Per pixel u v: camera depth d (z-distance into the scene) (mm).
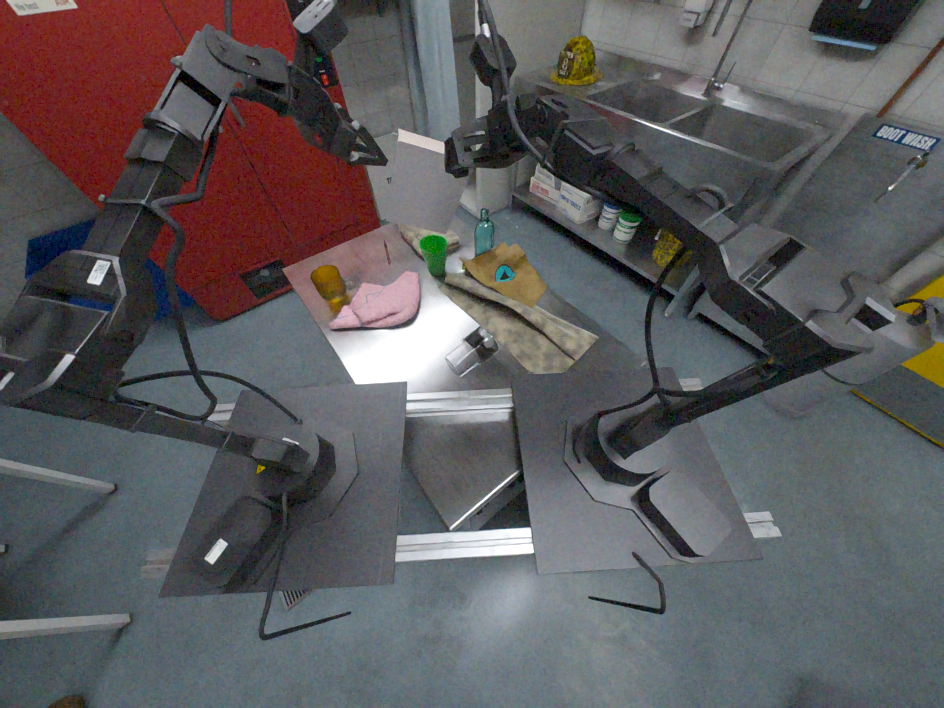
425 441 698
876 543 1316
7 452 1597
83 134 1245
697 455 625
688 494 535
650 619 1192
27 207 1730
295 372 1845
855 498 1416
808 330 240
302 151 1730
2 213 1690
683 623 1184
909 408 1550
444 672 1119
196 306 2161
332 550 543
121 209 282
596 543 543
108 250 272
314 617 1211
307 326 2043
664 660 1127
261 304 2162
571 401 696
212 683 1110
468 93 2778
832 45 1370
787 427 1609
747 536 545
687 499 531
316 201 1939
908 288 1553
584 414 669
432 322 893
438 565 1301
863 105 1386
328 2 348
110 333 251
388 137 2617
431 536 558
